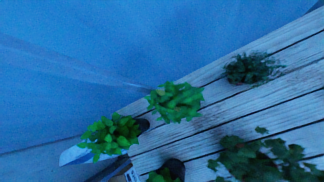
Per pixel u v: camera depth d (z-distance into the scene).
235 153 0.203
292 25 0.372
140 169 0.460
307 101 0.323
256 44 0.399
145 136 0.481
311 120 0.312
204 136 0.400
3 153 0.742
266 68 0.267
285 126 0.329
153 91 0.288
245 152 0.202
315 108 0.314
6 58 0.207
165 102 0.280
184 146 0.417
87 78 0.354
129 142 0.307
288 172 0.182
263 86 0.367
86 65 0.338
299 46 0.354
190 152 0.406
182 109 0.224
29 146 0.835
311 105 0.318
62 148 1.020
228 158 0.218
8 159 0.753
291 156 0.199
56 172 0.886
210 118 0.404
